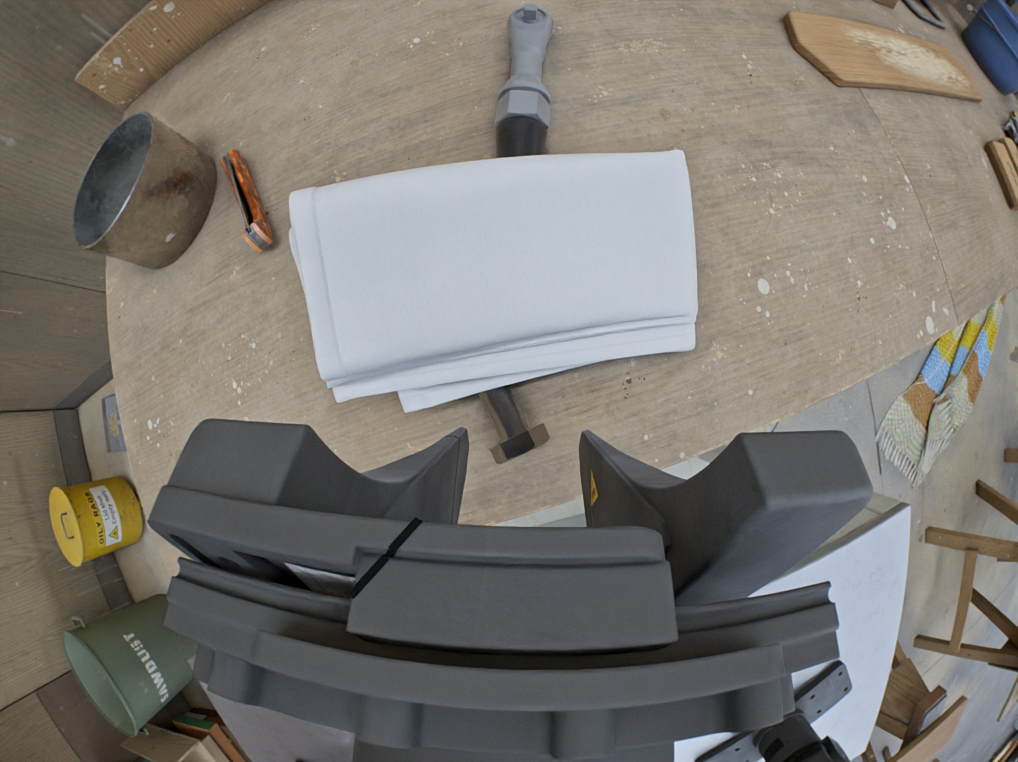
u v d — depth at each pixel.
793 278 0.279
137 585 1.273
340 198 0.175
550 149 0.292
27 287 0.487
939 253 0.264
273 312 0.307
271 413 0.307
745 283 0.282
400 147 0.299
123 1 0.171
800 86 0.274
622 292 0.232
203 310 0.312
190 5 0.244
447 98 0.297
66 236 0.476
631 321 0.250
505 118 0.264
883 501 0.325
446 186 0.187
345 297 0.193
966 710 0.940
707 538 0.052
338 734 0.329
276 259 0.307
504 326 0.217
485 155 0.295
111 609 1.112
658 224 0.230
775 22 0.273
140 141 0.256
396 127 0.300
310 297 0.184
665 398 0.287
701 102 0.283
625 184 0.213
